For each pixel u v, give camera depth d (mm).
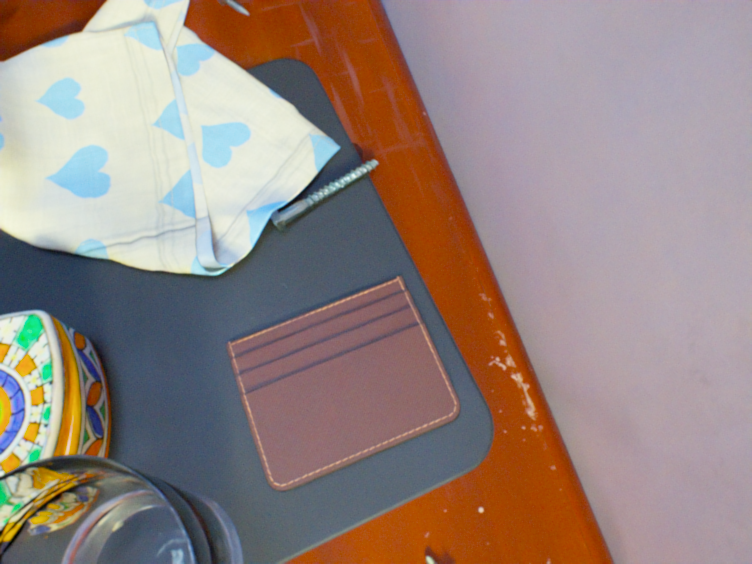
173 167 337
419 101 368
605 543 280
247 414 284
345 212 329
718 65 139
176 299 313
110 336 307
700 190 156
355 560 268
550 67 224
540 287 296
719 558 194
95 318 311
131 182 332
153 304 313
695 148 154
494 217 343
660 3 153
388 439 278
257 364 296
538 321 313
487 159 329
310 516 273
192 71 365
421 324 298
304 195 333
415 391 286
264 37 377
